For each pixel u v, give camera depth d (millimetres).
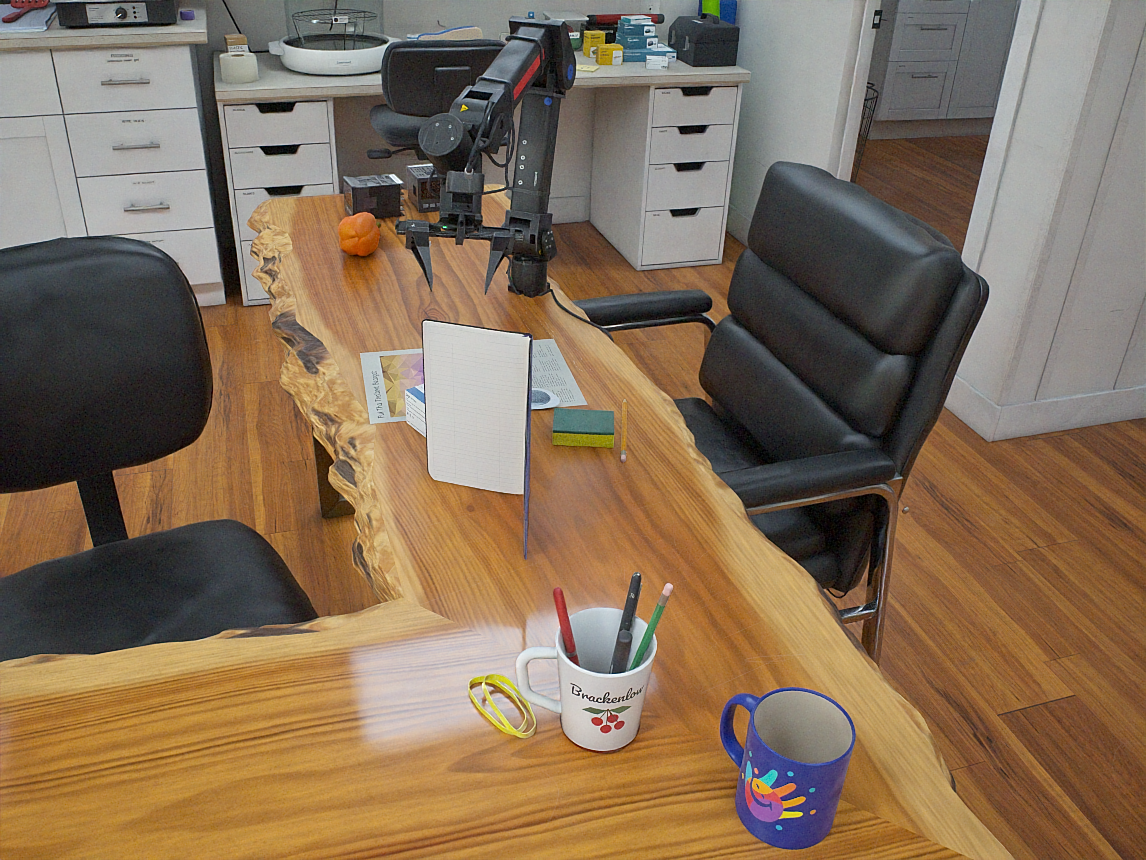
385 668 964
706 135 3660
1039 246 2588
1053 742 1913
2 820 799
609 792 849
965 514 2556
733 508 1214
